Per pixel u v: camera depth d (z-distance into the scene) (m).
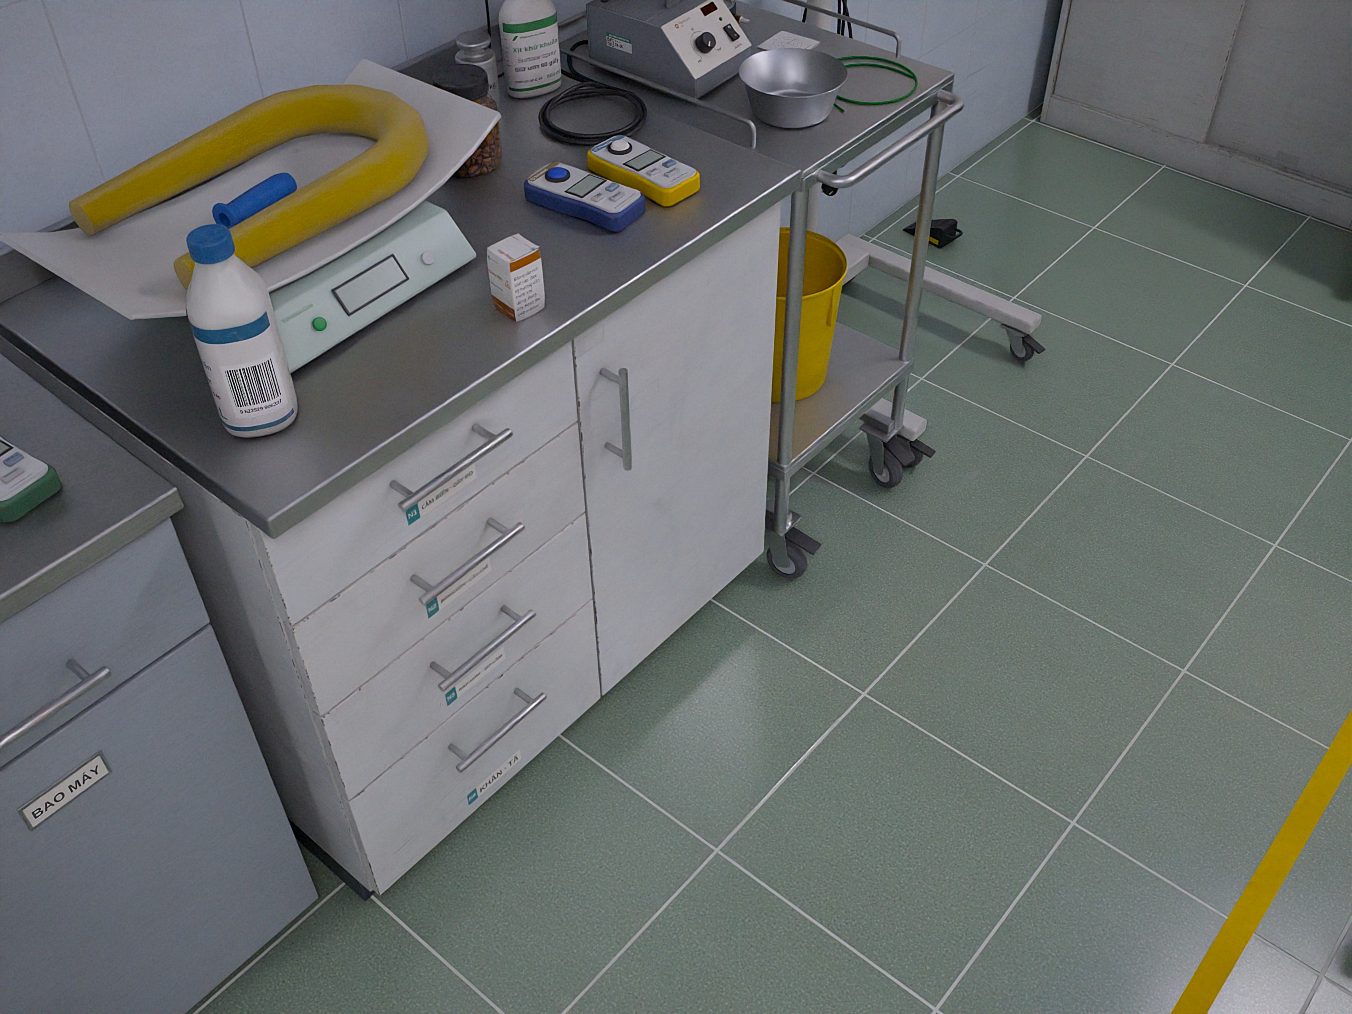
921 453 2.639
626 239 1.683
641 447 1.869
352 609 1.533
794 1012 1.850
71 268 1.421
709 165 1.816
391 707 1.683
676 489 2.003
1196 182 3.468
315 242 1.552
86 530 1.282
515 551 1.741
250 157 1.632
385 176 1.533
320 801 1.789
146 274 1.460
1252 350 2.940
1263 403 2.807
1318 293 3.097
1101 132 3.607
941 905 1.967
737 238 1.815
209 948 1.735
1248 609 2.384
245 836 1.687
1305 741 2.173
